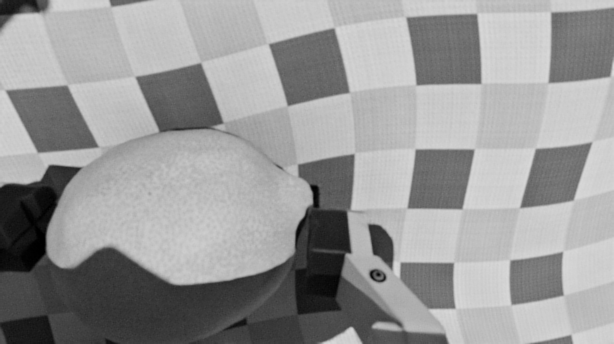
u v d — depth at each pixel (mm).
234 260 75
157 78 115
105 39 111
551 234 136
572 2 110
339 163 126
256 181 83
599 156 126
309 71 116
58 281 76
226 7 110
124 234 70
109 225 70
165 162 77
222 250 74
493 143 124
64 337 147
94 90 115
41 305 142
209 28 111
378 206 131
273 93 118
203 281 73
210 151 82
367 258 76
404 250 137
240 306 81
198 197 74
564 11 111
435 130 123
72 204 75
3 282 138
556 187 130
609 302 145
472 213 133
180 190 74
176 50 113
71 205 75
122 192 72
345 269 78
